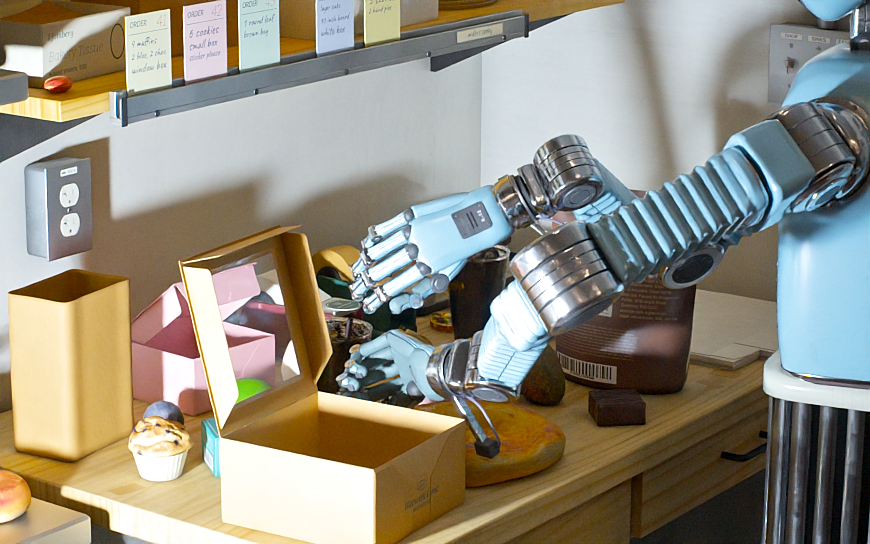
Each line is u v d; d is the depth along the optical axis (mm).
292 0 3054
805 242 2623
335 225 3569
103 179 3134
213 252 2634
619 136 3693
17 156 2995
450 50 3191
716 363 3227
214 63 2806
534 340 2453
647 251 2402
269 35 2883
